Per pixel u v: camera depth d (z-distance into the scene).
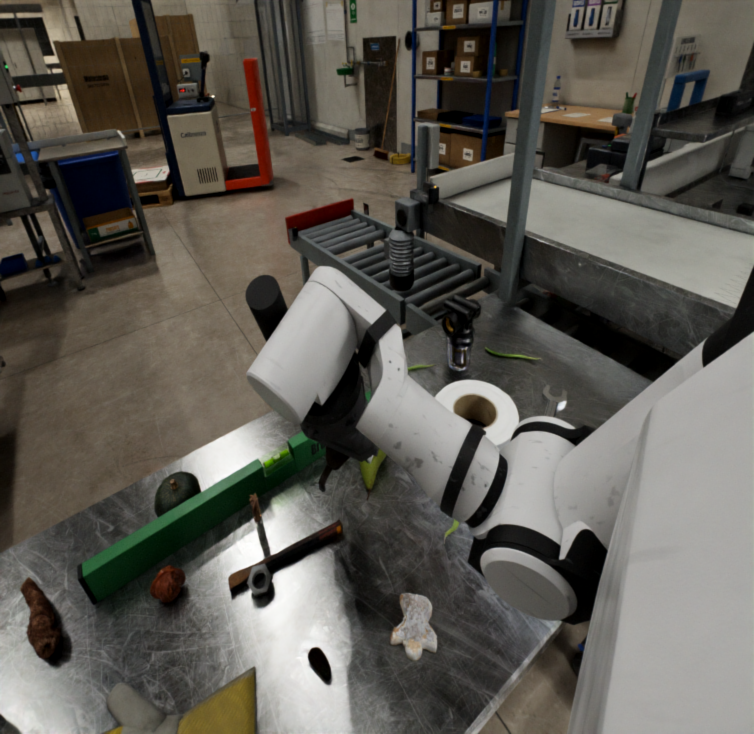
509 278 1.160
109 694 0.481
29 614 0.565
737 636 0.060
